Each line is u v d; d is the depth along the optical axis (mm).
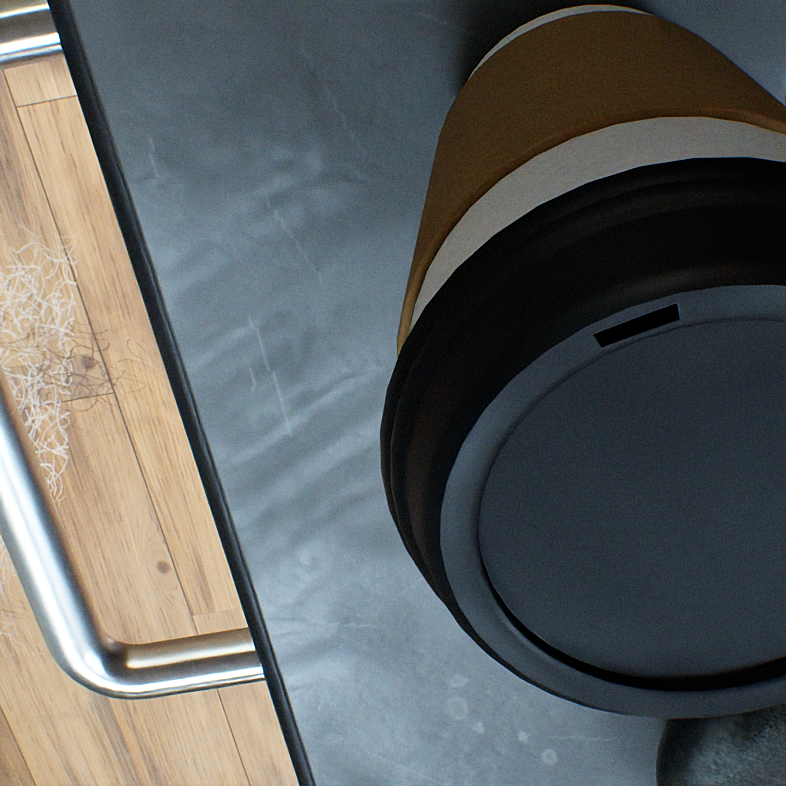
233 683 316
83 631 309
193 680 315
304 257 253
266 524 282
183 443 1180
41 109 1036
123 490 1203
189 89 238
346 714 308
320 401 268
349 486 278
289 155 244
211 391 267
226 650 314
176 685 315
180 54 235
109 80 237
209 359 264
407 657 300
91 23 232
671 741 291
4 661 1296
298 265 254
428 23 233
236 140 242
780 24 233
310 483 278
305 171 245
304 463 275
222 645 314
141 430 1174
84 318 1121
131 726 1337
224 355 263
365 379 266
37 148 1051
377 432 272
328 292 257
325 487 278
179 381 268
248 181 246
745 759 280
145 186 246
